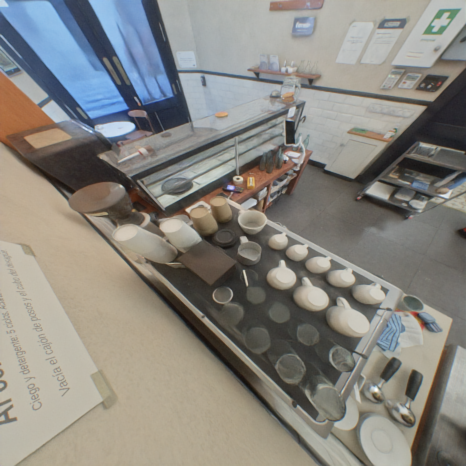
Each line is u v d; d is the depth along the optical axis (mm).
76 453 129
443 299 1519
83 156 972
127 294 420
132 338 289
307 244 536
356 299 450
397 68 1528
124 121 2829
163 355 307
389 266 1726
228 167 1496
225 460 210
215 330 424
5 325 170
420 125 1686
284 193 2462
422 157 1563
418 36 1284
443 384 612
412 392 583
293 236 590
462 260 1739
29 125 1056
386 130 1920
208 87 2950
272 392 517
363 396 608
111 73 2338
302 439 375
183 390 265
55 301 241
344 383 356
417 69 1470
